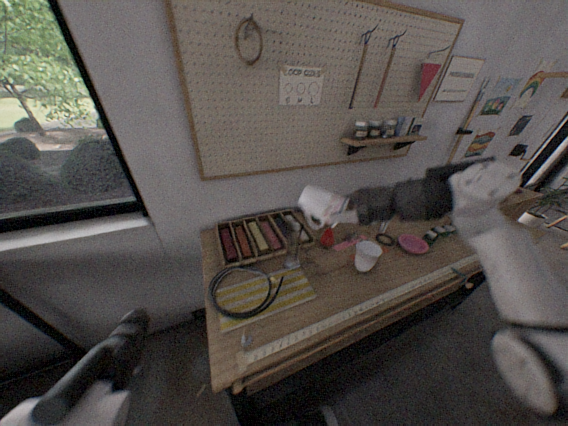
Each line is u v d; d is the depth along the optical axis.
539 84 1.368
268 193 1.003
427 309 1.244
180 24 0.544
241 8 0.572
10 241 0.725
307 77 0.742
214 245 0.872
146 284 1.027
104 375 0.282
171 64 0.599
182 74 0.602
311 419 0.816
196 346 1.204
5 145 3.700
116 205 0.871
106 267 0.887
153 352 1.172
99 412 0.231
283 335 0.557
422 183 0.358
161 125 0.674
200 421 0.933
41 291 0.834
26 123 5.954
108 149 2.950
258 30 0.581
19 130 5.918
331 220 0.444
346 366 1.134
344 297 0.665
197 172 0.808
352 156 1.050
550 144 2.285
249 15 0.587
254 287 0.686
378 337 1.094
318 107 0.827
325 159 0.992
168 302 1.163
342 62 0.764
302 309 0.625
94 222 0.839
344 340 1.077
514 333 0.248
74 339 1.047
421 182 0.362
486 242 0.299
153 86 0.611
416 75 0.923
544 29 1.103
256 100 0.722
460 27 0.871
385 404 0.999
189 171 0.793
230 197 0.931
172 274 1.057
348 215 0.418
